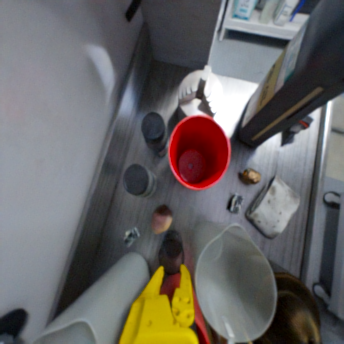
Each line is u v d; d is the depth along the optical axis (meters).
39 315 0.183
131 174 0.196
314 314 0.165
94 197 0.221
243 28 1.135
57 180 0.161
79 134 0.176
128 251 0.263
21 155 0.120
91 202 0.216
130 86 0.248
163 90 0.306
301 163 0.249
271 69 0.200
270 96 0.172
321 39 0.113
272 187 0.231
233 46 1.255
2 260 0.125
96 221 0.244
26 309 0.161
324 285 0.909
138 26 0.249
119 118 0.237
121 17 0.201
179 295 0.106
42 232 0.158
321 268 0.925
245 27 1.126
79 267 0.226
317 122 0.256
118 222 0.274
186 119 0.187
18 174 0.121
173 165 0.194
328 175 1.002
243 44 1.246
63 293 0.202
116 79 0.223
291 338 0.145
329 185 0.993
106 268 0.263
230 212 0.251
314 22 0.130
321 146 0.241
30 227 0.143
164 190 0.272
